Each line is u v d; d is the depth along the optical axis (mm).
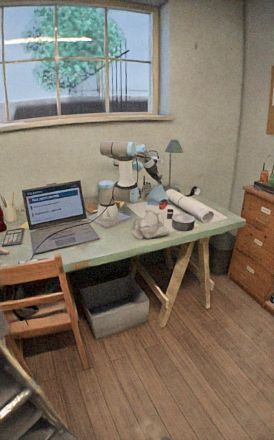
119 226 1287
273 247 1503
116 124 1597
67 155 1550
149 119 1643
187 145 1901
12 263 966
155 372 1251
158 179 1494
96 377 1216
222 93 1822
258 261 1653
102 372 1249
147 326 1577
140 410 1039
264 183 1570
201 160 2020
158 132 1750
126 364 1303
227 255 1947
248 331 1483
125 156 1121
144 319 1587
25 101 6052
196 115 1816
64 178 1608
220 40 1601
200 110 1811
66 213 1275
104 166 1693
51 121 1382
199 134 1903
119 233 1217
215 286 1937
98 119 1499
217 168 2132
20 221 1350
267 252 1560
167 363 1305
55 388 1132
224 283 1966
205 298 1646
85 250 1072
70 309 1031
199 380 1188
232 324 1554
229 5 1480
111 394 1122
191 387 1151
